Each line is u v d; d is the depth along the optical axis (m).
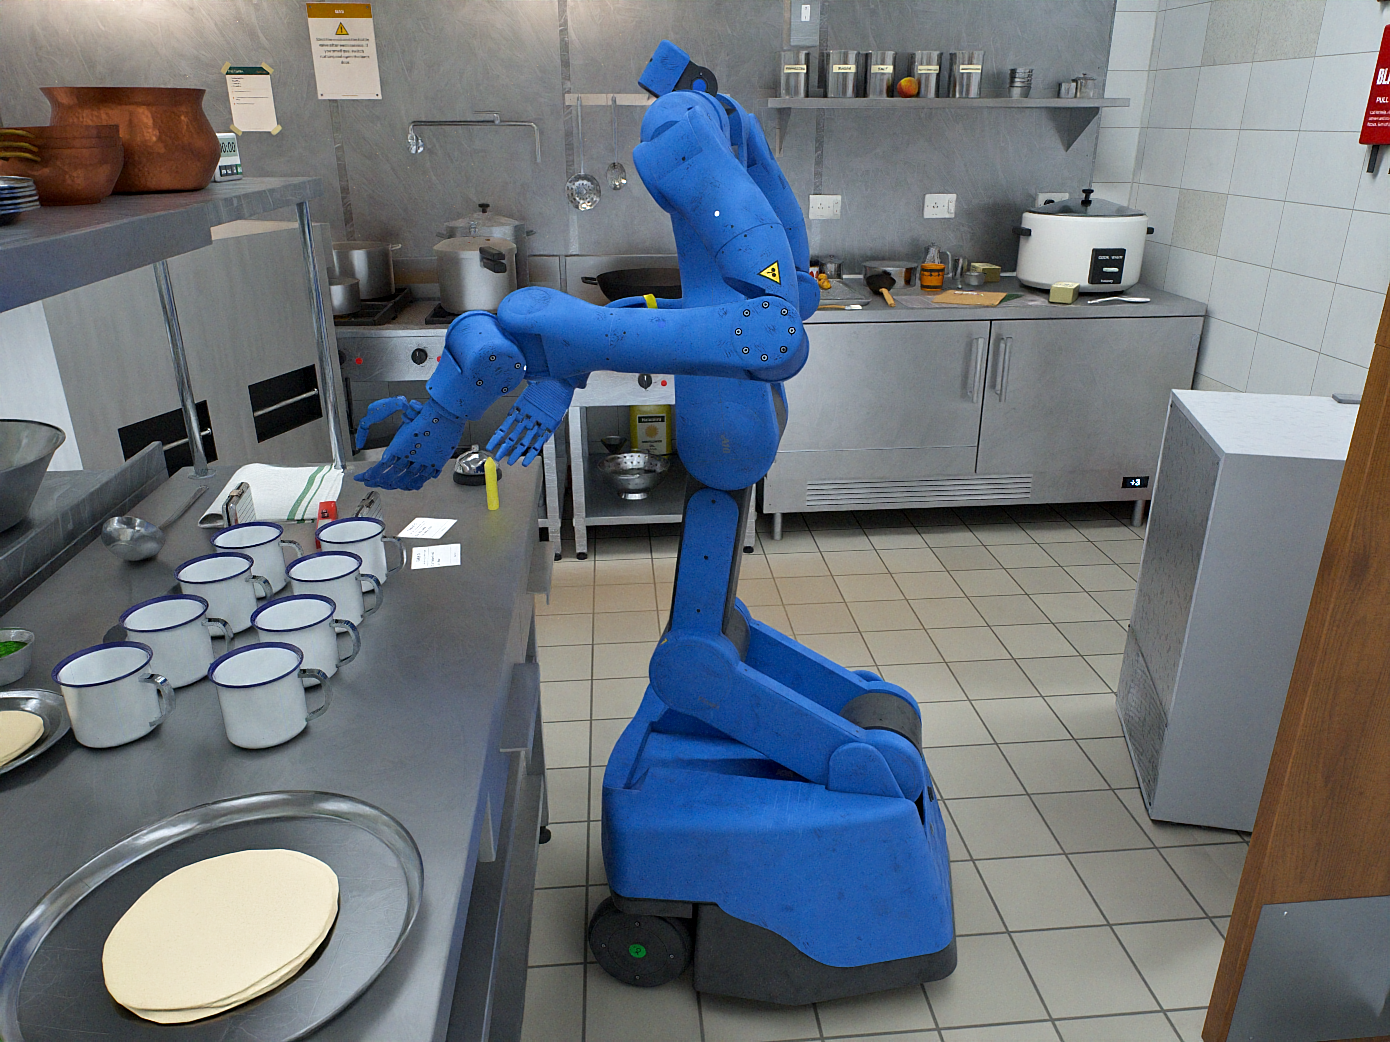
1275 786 1.454
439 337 3.149
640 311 1.220
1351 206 2.772
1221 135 3.346
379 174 3.661
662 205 1.248
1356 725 1.406
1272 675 2.005
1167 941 1.879
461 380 1.219
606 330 1.214
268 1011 0.708
